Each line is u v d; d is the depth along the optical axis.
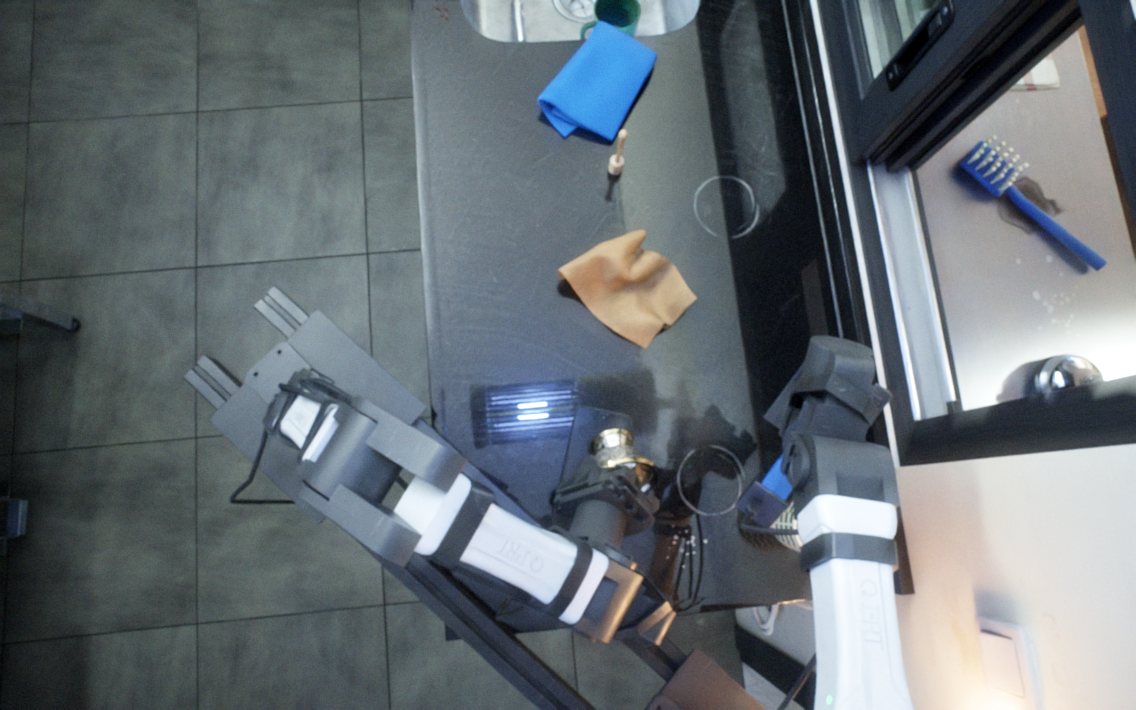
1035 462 0.687
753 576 0.969
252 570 1.783
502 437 0.985
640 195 1.063
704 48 1.115
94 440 1.820
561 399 0.999
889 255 0.959
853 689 0.500
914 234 0.974
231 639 1.750
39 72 1.999
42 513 1.780
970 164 1.020
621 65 1.060
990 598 0.774
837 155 1.041
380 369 0.947
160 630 1.745
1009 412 0.734
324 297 1.923
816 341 0.663
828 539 0.561
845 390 0.626
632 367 1.013
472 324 1.012
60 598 1.746
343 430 0.572
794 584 0.970
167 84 2.013
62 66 2.006
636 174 1.069
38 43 2.015
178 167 1.969
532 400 0.997
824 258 1.060
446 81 1.080
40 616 1.736
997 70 0.759
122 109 1.992
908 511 0.933
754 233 1.061
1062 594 0.666
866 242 1.006
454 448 0.940
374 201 1.982
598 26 1.069
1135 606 0.584
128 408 1.840
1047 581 0.684
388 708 1.741
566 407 0.998
